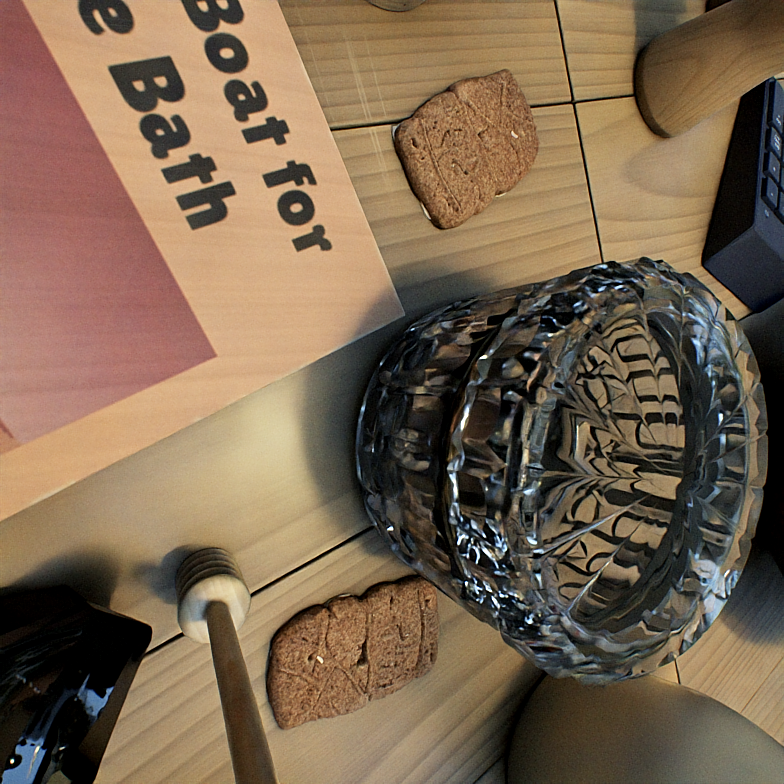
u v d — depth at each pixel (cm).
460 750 21.4
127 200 12.3
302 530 16.8
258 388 14.4
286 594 16.7
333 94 16.3
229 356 13.9
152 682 14.7
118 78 12.0
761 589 35.4
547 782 19.8
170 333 13.0
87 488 13.5
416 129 17.2
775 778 16.3
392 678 18.4
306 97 14.5
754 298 30.7
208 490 15.1
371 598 17.8
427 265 18.7
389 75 17.3
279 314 14.5
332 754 18.1
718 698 33.2
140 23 12.2
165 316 13.0
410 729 19.9
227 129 13.4
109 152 12.1
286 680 16.2
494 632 21.9
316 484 17.0
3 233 11.1
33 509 12.9
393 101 17.4
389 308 16.4
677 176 26.5
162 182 12.7
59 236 11.7
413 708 19.9
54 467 11.9
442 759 20.9
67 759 9.5
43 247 11.5
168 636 14.9
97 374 12.3
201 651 15.4
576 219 22.7
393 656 18.3
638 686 20.9
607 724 19.4
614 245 24.2
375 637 17.8
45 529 13.1
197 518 15.0
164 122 12.6
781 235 28.2
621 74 23.6
